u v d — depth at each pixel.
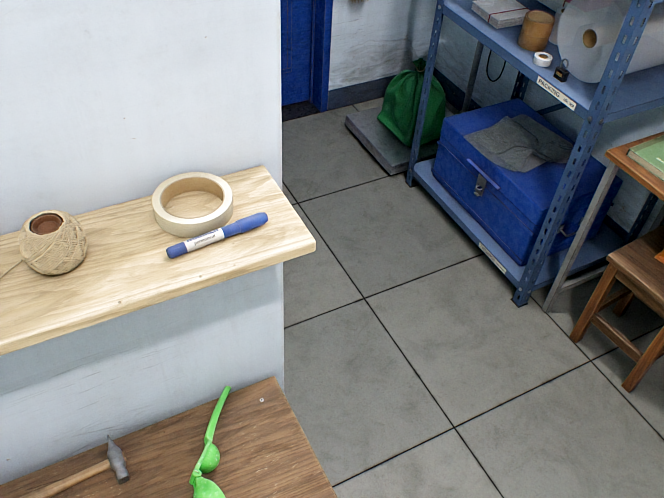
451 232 2.663
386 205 2.763
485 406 2.079
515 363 2.207
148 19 0.671
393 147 2.934
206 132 0.804
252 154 0.864
